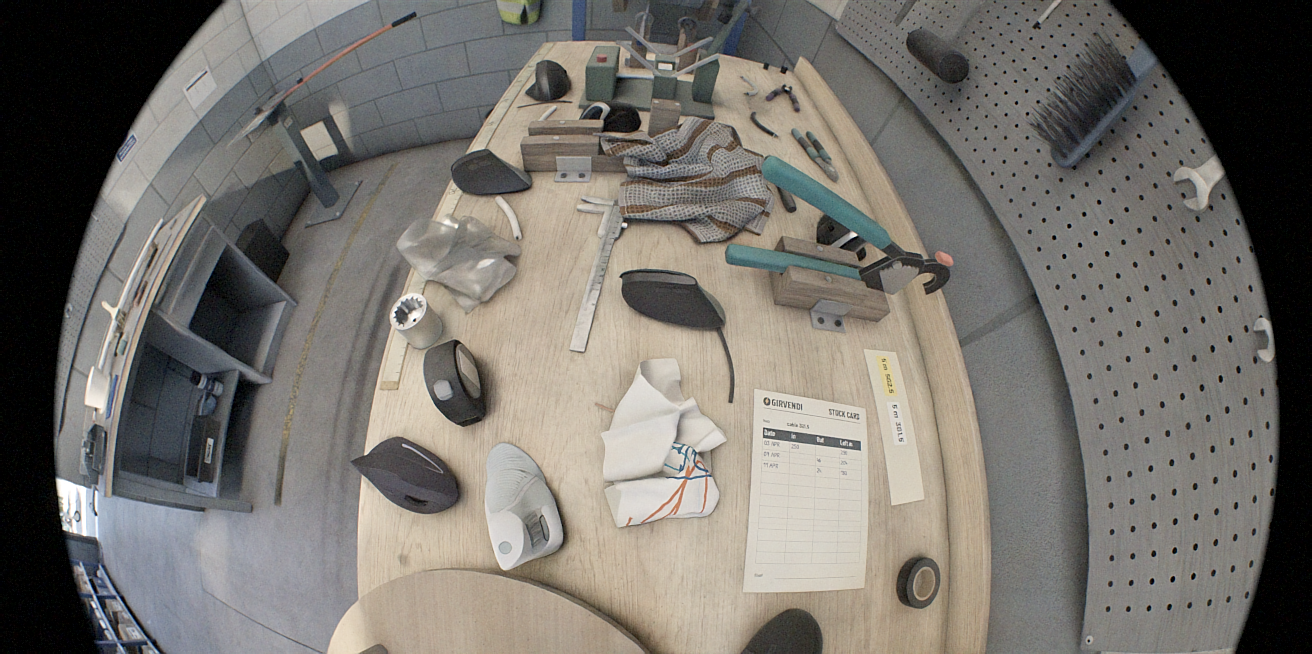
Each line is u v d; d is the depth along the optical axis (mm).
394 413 312
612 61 414
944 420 391
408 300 303
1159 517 93
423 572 241
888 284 385
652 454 301
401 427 310
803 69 615
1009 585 270
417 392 322
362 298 1235
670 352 372
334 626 884
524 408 335
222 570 762
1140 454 124
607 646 250
